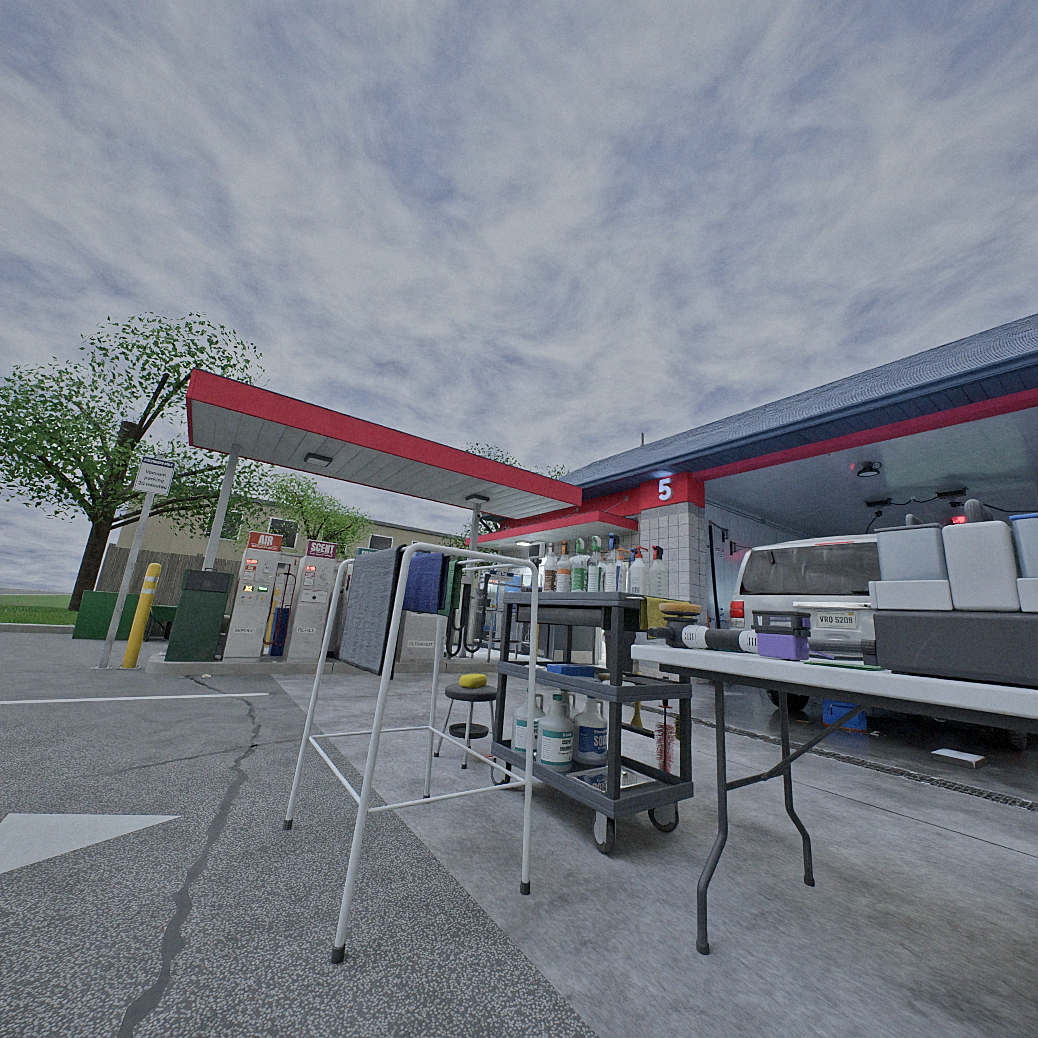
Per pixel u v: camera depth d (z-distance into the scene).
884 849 1.772
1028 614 0.774
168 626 7.705
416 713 3.527
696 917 1.264
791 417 6.406
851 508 9.454
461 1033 0.862
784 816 2.027
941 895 1.471
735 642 1.243
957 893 1.490
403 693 4.333
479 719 3.482
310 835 1.555
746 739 3.489
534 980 1.001
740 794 2.265
